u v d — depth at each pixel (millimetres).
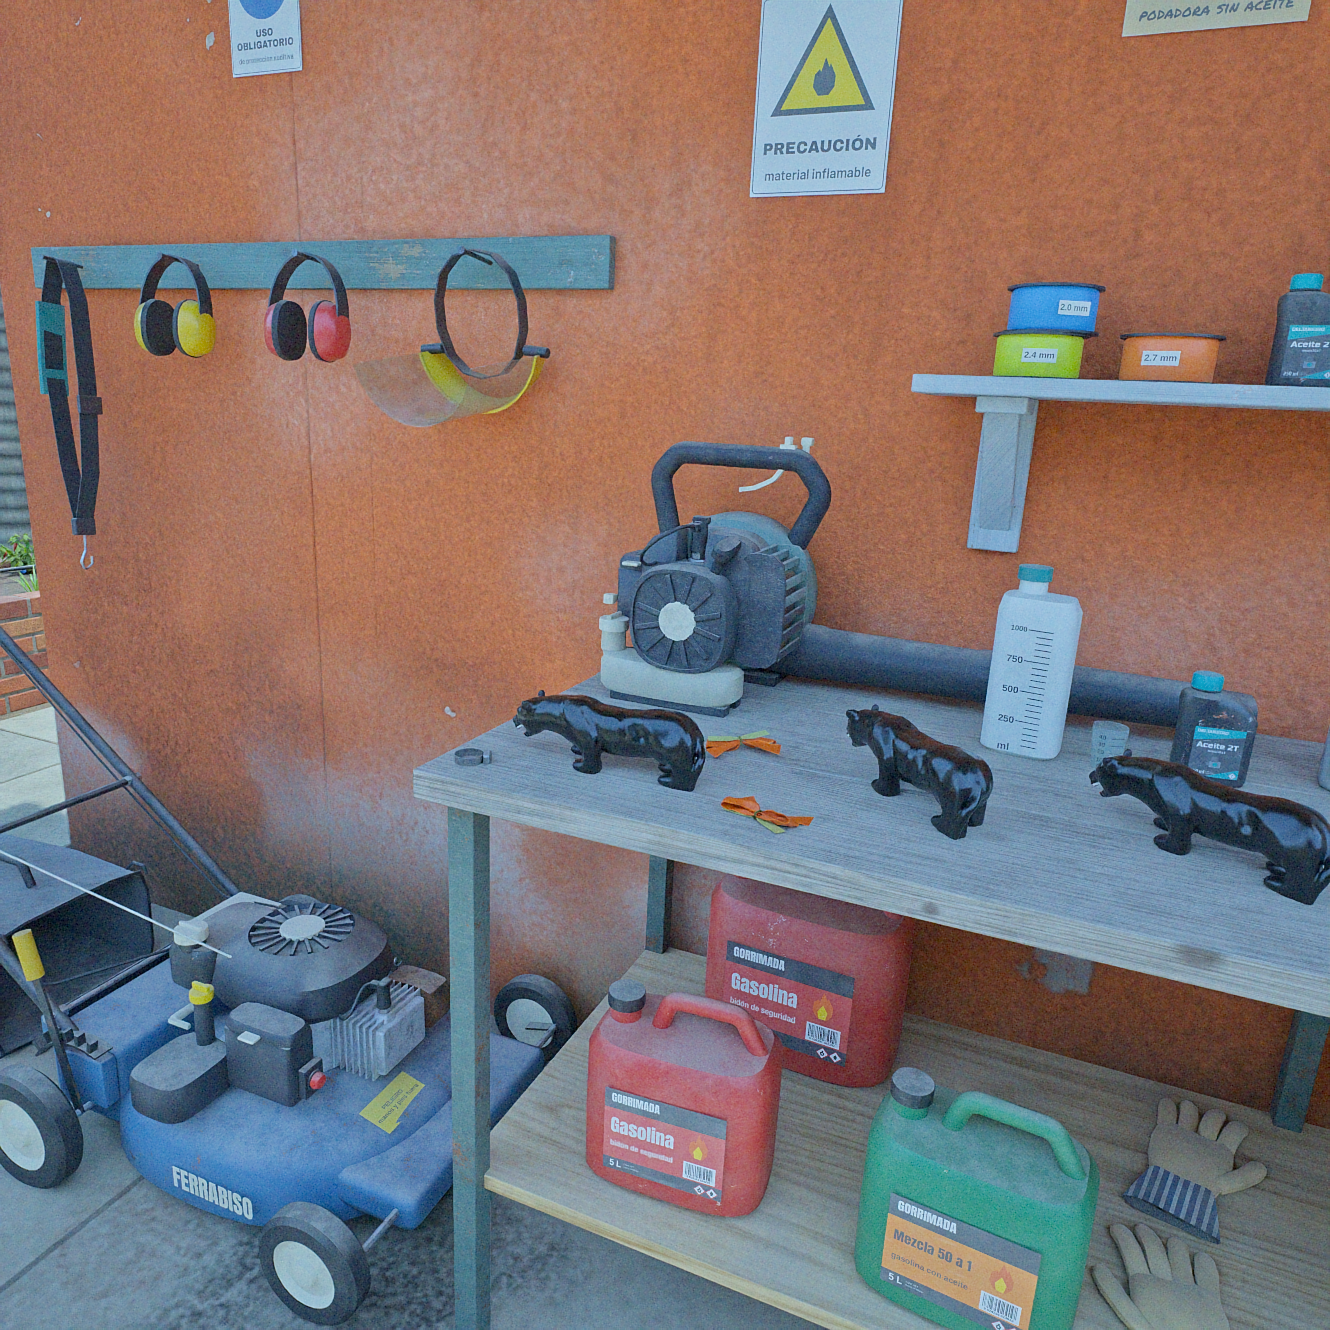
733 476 1548
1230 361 1249
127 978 1759
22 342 2122
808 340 1454
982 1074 1463
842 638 1398
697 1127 1144
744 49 1398
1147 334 1138
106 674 2260
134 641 2196
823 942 1367
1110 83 1233
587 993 1905
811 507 1372
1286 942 790
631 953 1840
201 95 1789
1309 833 849
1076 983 1512
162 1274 1400
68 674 2314
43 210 2010
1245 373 1246
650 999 1271
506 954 1965
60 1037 1521
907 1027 1567
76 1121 1499
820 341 1448
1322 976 745
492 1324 1349
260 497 1951
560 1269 1438
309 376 1835
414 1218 1403
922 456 1427
